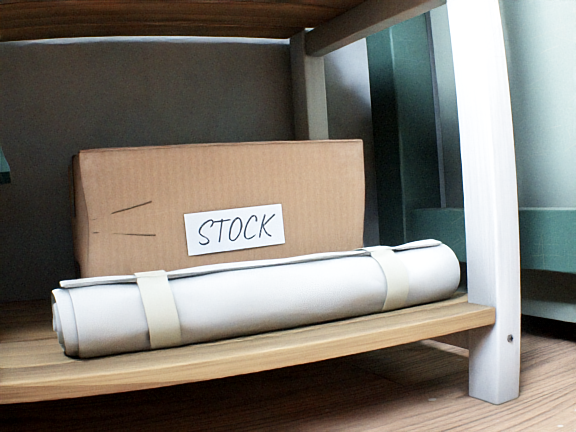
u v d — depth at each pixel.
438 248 0.614
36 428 0.556
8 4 0.593
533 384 0.619
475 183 0.582
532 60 0.734
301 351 0.478
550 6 0.691
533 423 0.511
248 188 0.634
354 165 0.681
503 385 0.572
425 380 0.679
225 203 0.625
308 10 0.764
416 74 0.904
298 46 0.890
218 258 0.622
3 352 0.469
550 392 0.586
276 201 0.646
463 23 0.572
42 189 0.789
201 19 0.769
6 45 0.757
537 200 0.753
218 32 0.842
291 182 0.652
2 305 0.717
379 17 0.707
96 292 0.454
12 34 0.708
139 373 0.424
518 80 0.761
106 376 0.414
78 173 0.582
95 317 0.442
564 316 0.720
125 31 0.785
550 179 0.730
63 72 0.796
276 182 0.645
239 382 0.719
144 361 0.444
